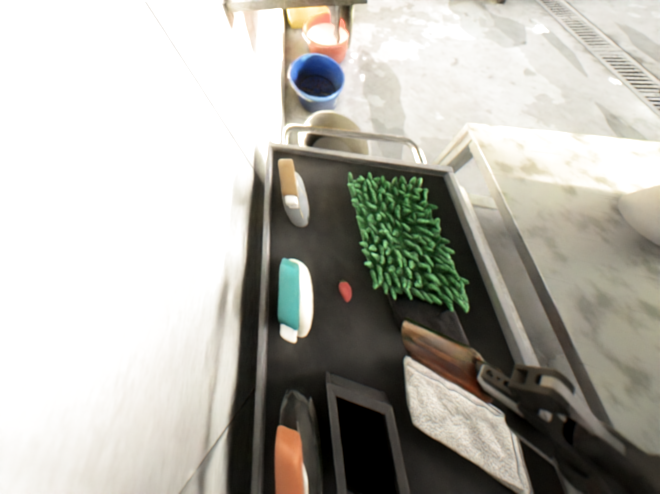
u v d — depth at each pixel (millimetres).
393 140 668
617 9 1446
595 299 444
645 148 551
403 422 401
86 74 209
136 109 265
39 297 162
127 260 236
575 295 452
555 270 477
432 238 513
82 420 182
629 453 194
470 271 485
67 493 169
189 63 390
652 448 352
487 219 1033
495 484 351
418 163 603
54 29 186
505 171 591
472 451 362
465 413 384
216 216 442
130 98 257
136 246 249
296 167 697
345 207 607
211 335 388
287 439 314
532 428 255
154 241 276
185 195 347
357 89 1571
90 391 190
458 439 371
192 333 336
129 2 268
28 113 164
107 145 224
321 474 362
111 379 209
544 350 802
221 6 561
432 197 574
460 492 354
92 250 201
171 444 276
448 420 385
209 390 368
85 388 187
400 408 410
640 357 398
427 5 1853
